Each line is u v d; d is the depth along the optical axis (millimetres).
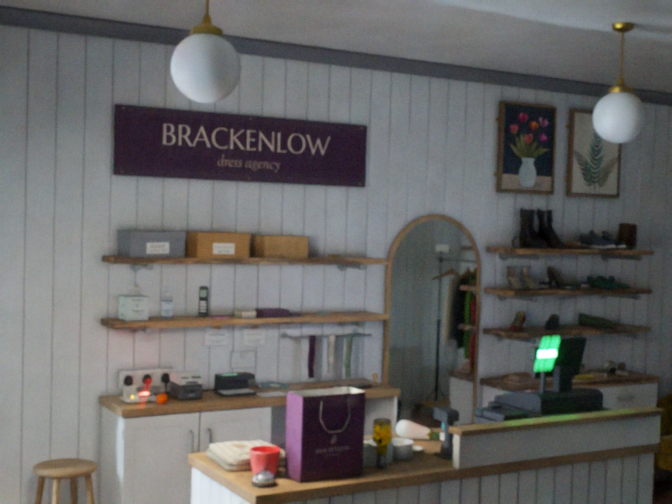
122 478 4591
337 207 5550
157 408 4662
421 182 5834
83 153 4811
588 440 3884
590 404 4248
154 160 4970
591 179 6487
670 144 6895
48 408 4778
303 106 5411
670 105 6871
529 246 6056
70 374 4825
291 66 5363
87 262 4843
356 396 3415
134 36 4898
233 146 5186
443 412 3732
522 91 6195
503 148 6099
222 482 3385
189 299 5123
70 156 4777
